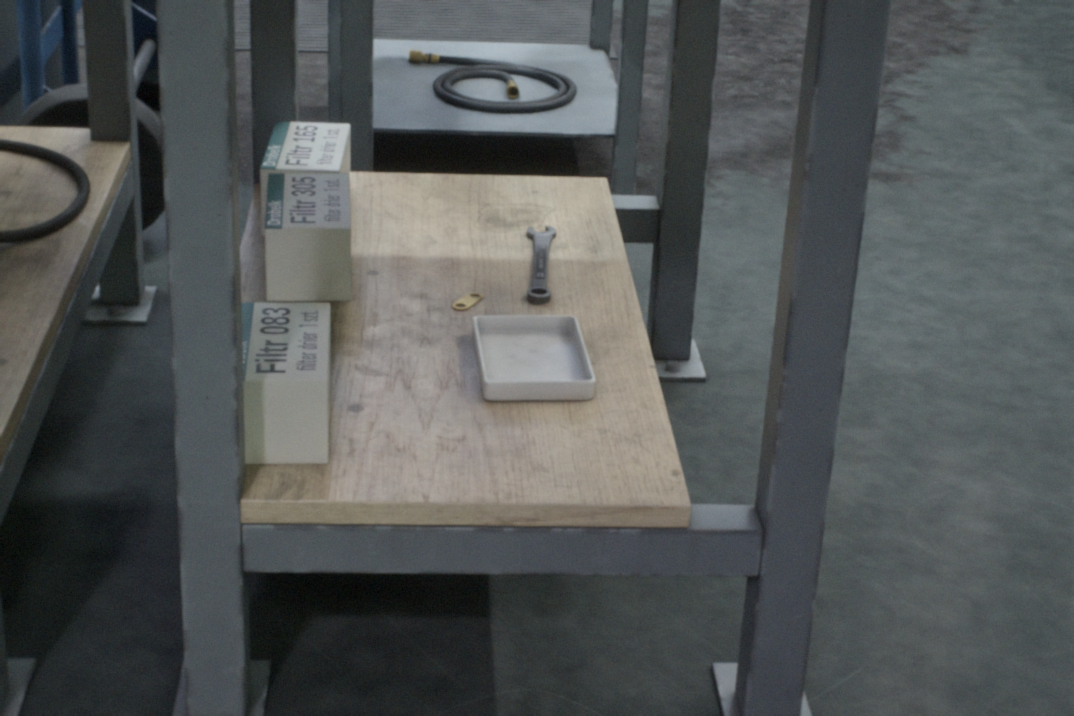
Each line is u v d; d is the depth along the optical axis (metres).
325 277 1.643
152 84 2.753
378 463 1.388
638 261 2.298
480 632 1.546
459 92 2.541
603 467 1.398
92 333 2.039
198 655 1.382
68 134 2.028
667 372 2.002
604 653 1.527
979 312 2.201
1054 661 1.545
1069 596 1.638
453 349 1.574
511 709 1.452
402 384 1.510
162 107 1.201
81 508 1.699
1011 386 2.021
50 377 1.579
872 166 2.662
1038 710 1.481
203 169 1.220
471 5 3.355
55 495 1.719
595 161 2.628
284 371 1.363
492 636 1.542
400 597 1.589
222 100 1.201
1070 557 1.699
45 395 1.559
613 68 3.048
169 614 1.550
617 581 1.627
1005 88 3.044
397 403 1.478
